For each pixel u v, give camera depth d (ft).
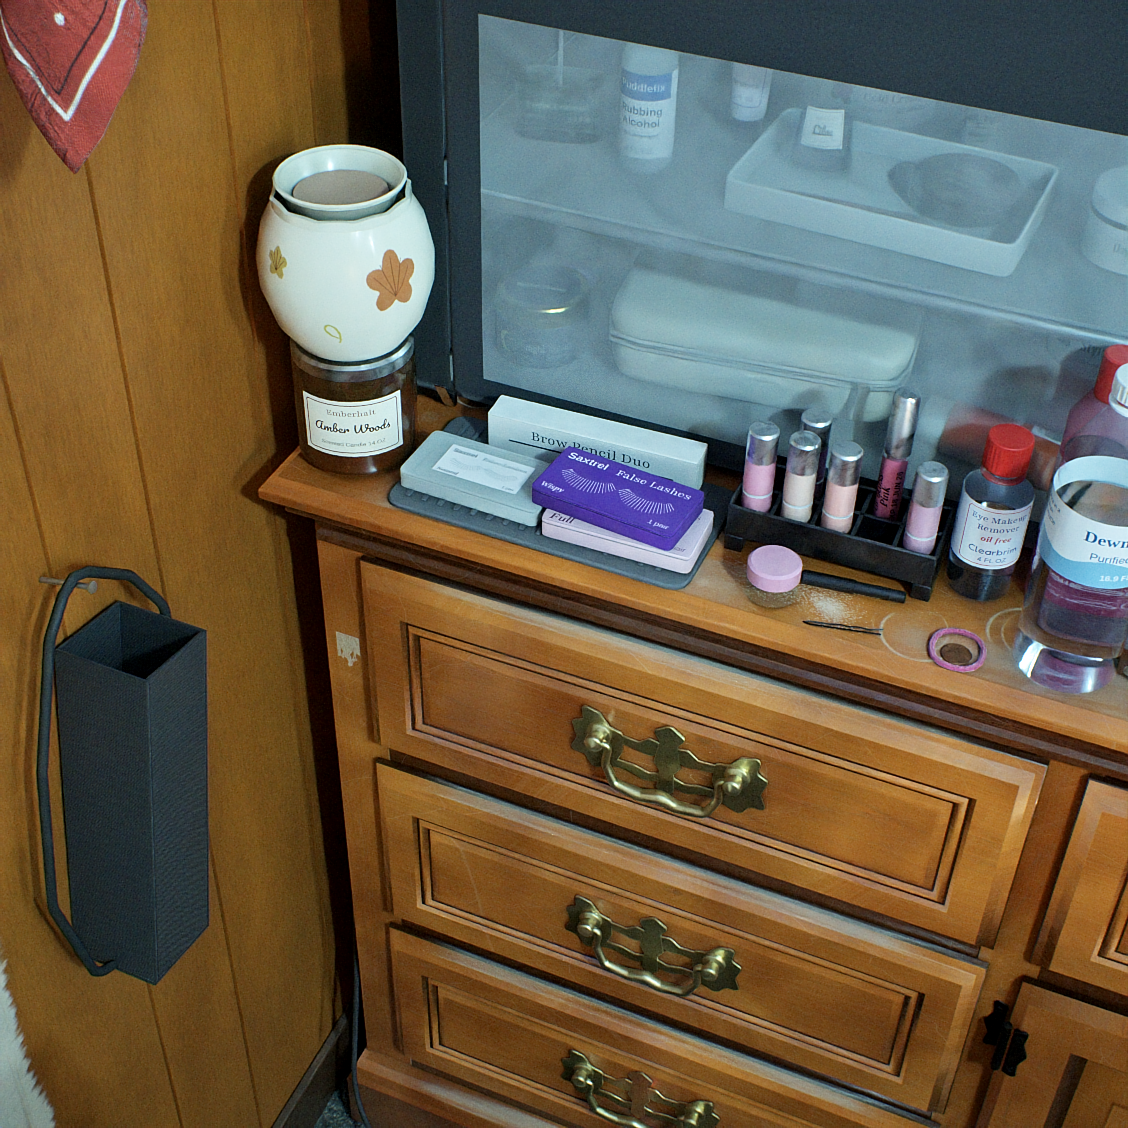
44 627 3.292
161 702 3.337
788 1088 4.428
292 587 4.277
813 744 3.606
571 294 3.926
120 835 3.494
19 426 3.045
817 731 3.578
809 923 3.993
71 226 3.029
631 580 3.500
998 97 3.681
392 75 4.030
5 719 3.253
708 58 4.112
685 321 3.782
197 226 3.414
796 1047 4.281
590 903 4.255
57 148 2.451
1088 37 3.021
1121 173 3.369
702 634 3.588
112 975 3.941
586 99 3.673
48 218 2.961
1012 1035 3.900
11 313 2.937
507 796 4.238
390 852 4.487
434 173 3.578
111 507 3.399
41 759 3.234
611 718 3.817
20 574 3.170
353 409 3.609
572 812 4.172
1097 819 3.414
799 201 3.455
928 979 3.917
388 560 3.850
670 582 3.472
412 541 3.652
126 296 3.248
